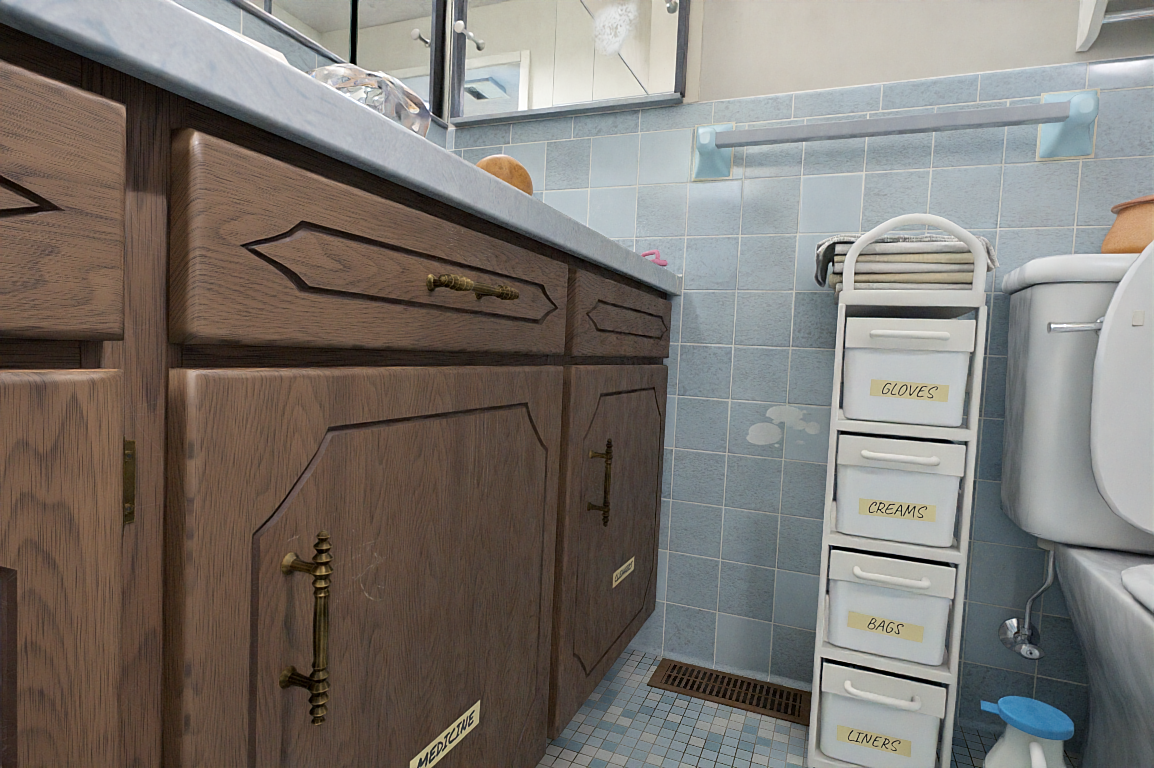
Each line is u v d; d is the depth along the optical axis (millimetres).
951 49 1116
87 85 305
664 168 1313
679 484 1322
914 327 898
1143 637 666
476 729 653
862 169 1171
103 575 306
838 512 957
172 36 311
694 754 1014
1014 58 1081
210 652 363
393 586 513
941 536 901
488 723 676
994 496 1108
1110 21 989
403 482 516
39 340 293
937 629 906
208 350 372
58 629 290
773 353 1242
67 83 282
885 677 927
